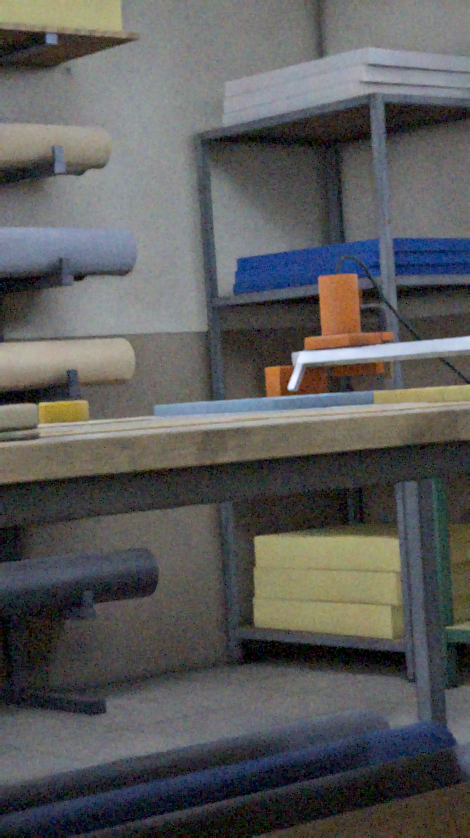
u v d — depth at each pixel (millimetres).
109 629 6173
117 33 5703
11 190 5988
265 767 3016
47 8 5570
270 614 6332
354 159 6736
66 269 5578
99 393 6176
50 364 5582
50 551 6040
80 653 6099
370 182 6682
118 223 6243
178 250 6394
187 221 6422
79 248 5653
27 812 2765
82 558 5678
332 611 6092
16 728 5433
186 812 2696
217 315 6413
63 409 3144
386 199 5765
